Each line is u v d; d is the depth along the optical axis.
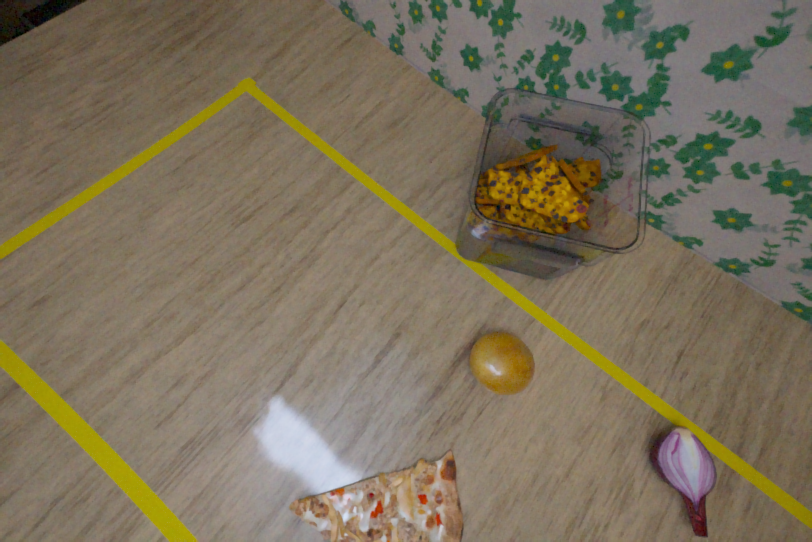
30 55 0.722
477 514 0.518
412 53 0.757
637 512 0.533
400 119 0.736
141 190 0.648
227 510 0.503
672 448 0.530
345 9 0.799
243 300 0.594
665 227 0.670
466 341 0.594
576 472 0.543
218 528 0.497
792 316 0.644
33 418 0.527
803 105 0.446
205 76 0.736
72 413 0.531
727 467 0.560
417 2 0.668
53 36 0.739
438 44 0.699
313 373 0.563
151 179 0.656
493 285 0.629
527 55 0.602
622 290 0.641
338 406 0.550
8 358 0.550
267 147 0.694
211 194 0.654
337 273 0.619
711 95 0.490
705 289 0.651
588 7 0.505
